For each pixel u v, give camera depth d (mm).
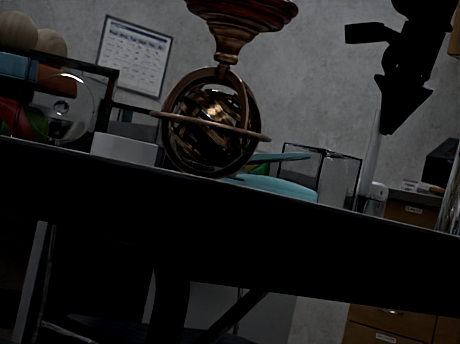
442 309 1017
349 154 5497
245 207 710
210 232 803
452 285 1023
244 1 850
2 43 1148
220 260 813
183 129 872
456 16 4810
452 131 5132
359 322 4564
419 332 4372
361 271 928
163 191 724
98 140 944
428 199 4398
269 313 2870
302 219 747
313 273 887
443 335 4301
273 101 5876
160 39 5991
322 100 5661
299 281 876
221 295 2745
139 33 5891
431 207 4425
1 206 1081
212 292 2723
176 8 6039
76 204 1009
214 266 810
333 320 5405
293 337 5549
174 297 918
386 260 819
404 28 1615
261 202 717
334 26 5684
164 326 917
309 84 5733
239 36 877
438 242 858
